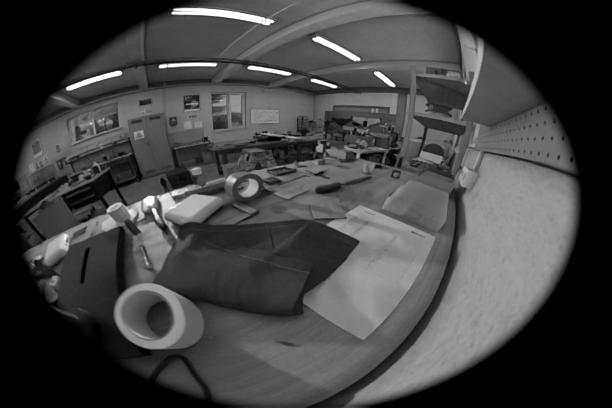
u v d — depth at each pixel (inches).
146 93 74.70
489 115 5.02
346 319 5.16
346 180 21.91
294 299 5.81
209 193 17.12
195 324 3.77
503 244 3.46
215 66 74.62
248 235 11.02
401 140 153.83
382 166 31.06
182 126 125.71
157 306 4.55
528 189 2.65
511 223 3.52
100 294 2.88
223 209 14.28
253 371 2.09
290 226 12.17
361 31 25.92
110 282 4.01
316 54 64.86
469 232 8.60
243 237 10.79
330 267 8.46
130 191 88.01
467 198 13.71
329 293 6.81
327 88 173.28
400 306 5.42
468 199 13.14
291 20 20.83
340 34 32.73
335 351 3.37
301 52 62.28
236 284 6.48
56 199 16.09
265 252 9.07
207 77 98.42
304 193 17.73
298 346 3.76
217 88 119.15
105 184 46.99
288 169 25.56
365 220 13.07
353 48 48.58
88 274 3.57
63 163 43.44
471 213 10.30
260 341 3.94
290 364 2.69
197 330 3.60
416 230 11.50
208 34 24.35
